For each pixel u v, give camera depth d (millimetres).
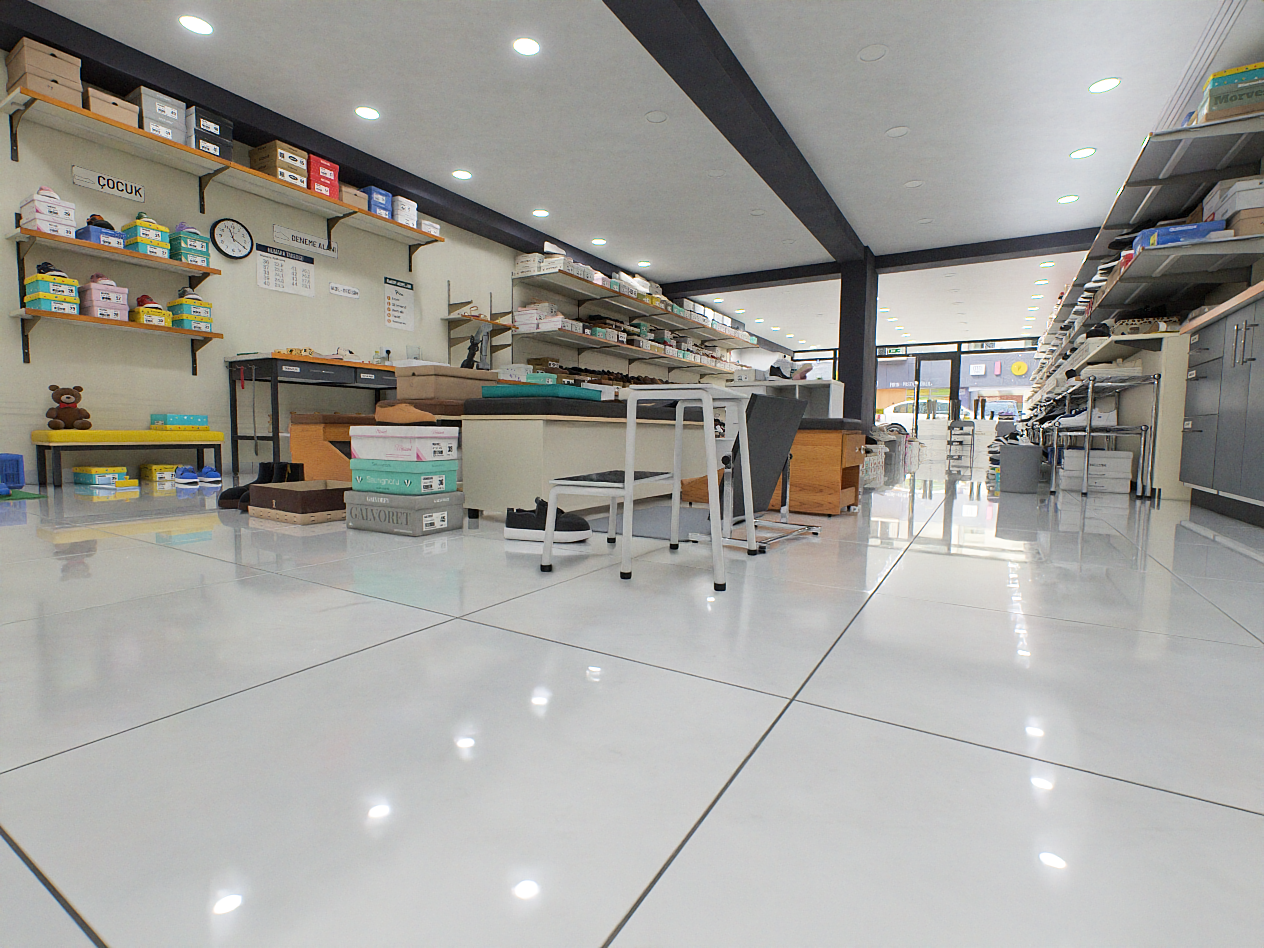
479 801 541
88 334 3462
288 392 4458
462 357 5892
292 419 3007
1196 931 409
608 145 4387
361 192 4492
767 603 1179
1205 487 2778
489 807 533
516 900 428
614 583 1319
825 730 678
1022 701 759
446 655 888
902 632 1017
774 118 3925
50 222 3115
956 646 954
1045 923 414
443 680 800
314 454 2925
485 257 6091
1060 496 3350
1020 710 734
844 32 3117
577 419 2154
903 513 2545
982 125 4035
